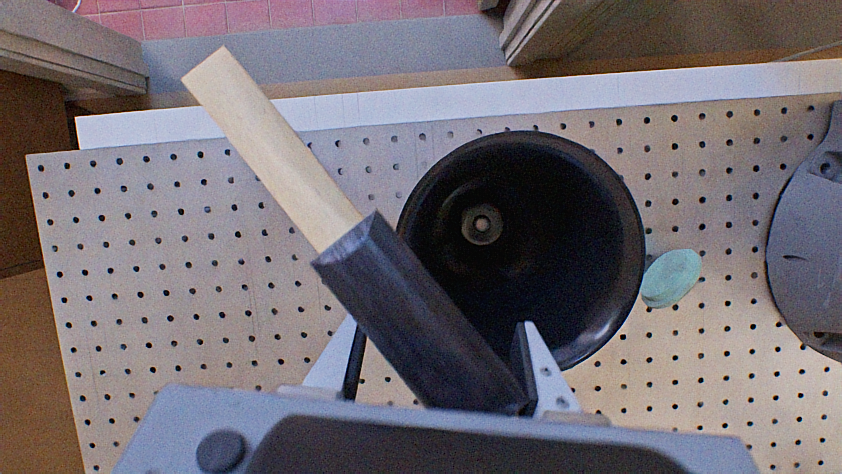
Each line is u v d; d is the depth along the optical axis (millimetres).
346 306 105
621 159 435
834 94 427
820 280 401
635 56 1139
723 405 468
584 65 1142
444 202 276
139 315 457
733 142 433
